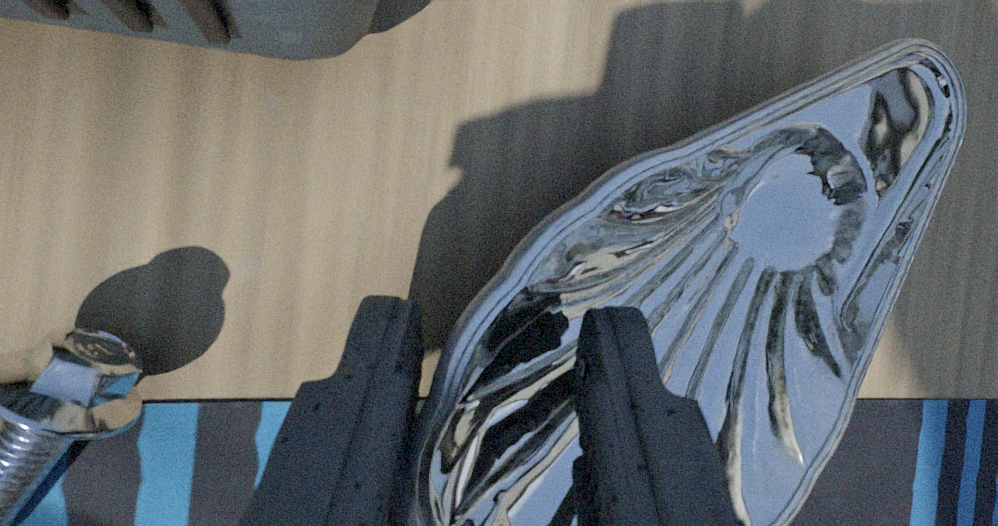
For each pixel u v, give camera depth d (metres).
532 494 0.115
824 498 0.173
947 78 0.135
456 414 0.097
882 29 0.175
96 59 0.103
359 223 0.121
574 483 0.091
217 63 0.110
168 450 0.109
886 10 0.175
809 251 0.144
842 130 0.131
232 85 0.111
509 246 0.133
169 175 0.108
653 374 0.083
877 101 0.133
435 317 0.127
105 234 0.104
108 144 0.104
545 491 0.116
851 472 0.177
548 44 0.135
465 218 0.129
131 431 0.106
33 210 0.100
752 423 0.130
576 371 0.108
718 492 0.066
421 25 0.124
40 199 0.101
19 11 0.079
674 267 0.135
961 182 0.191
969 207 0.193
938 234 0.188
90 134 0.103
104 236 0.104
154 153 0.107
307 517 0.060
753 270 0.145
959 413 0.195
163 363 0.109
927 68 0.135
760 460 0.127
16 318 0.100
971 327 0.197
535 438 0.111
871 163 0.135
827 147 0.135
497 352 0.104
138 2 0.074
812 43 0.165
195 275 0.110
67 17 0.076
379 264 0.122
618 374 0.083
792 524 0.169
